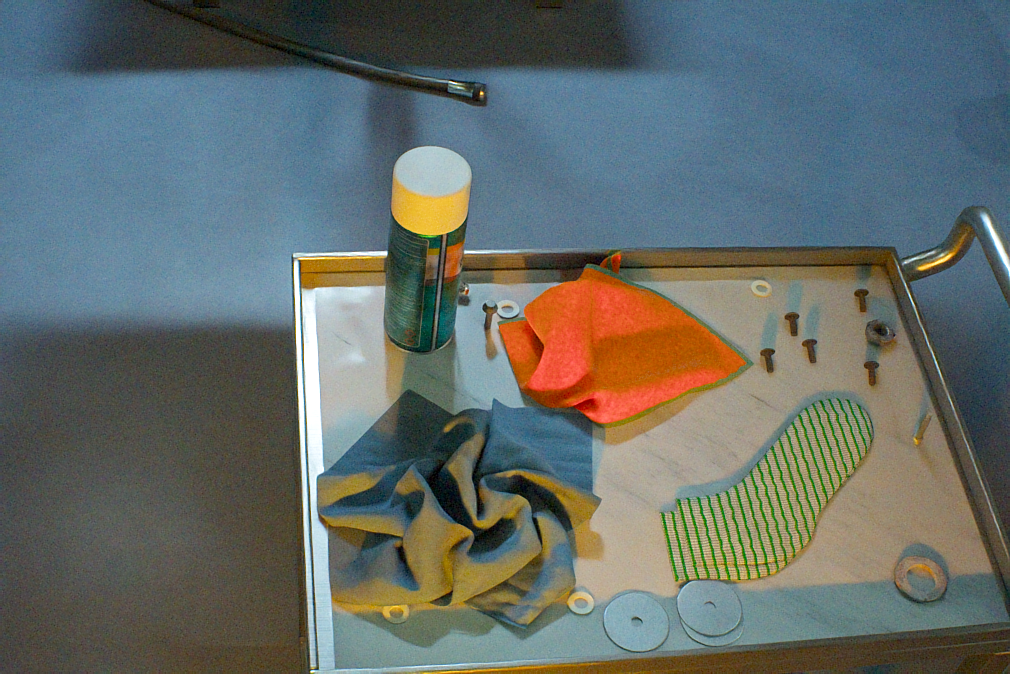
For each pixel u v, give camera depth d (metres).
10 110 2.556
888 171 2.691
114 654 1.882
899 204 2.633
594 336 1.246
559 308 1.208
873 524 1.162
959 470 1.208
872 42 2.962
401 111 2.653
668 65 2.828
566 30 2.867
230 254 2.376
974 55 2.979
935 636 1.075
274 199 2.470
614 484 1.162
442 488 1.113
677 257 1.320
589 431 1.193
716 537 1.131
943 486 1.194
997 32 3.048
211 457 2.108
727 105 2.765
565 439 1.185
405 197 1.096
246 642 1.917
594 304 1.259
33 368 2.179
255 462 2.111
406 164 1.108
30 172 2.456
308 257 1.264
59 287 2.291
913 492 1.187
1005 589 1.132
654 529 1.138
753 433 1.211
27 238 2.354
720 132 2.709
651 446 1.191
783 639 1.083
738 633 1.081
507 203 2.521
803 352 1.277
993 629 1.083
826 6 3.029
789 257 1.338
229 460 2.108
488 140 2.624
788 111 2.775
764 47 2.904
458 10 2.875
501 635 1.062
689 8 2.964
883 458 1.208
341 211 2.467
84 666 1.865
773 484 1.170
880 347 1.291
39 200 2.414
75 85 2.617
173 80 2.651
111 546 1.990
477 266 1.298
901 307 1.328
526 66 2.778
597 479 1.164
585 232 2.494
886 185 2.664
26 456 2.072
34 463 2.066
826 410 1.228
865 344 1.291
